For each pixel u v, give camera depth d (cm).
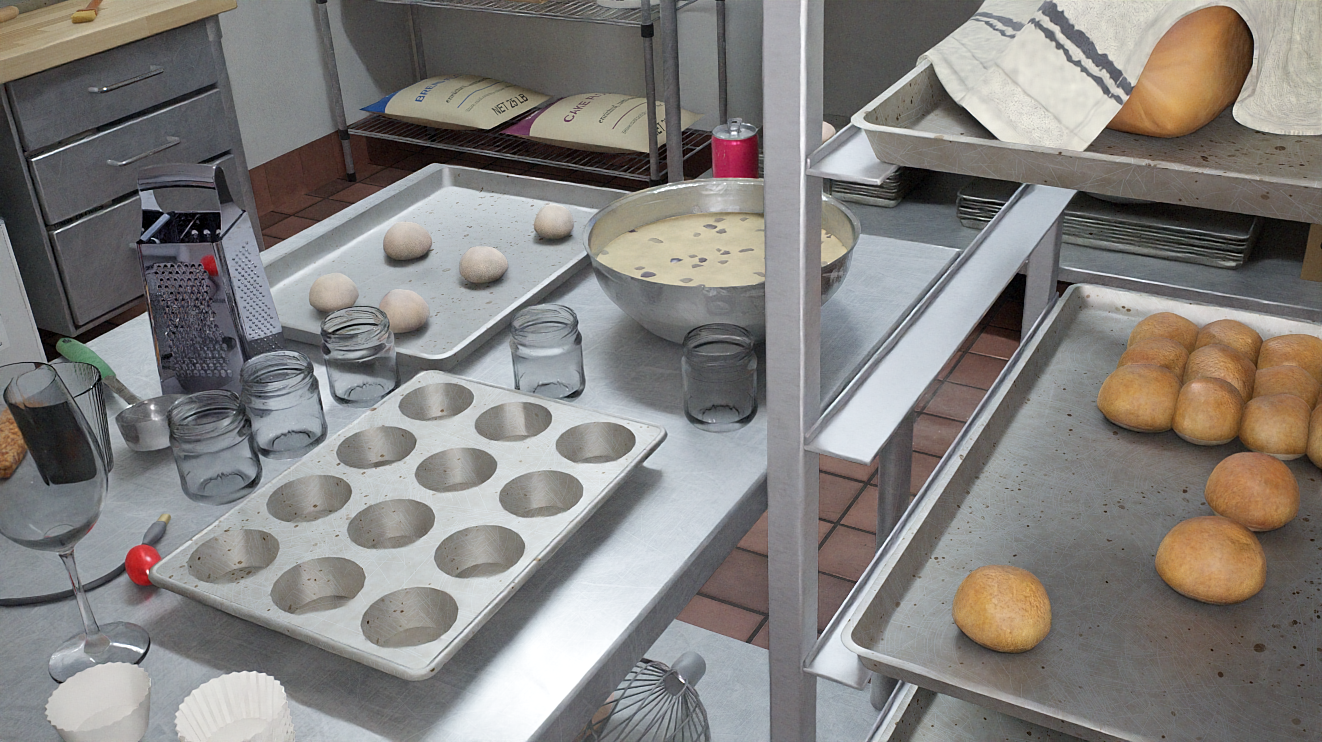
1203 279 290.0
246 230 125.6
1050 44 76.1
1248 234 288.9
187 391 126.5
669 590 100.3
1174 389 118.8
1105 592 101.1
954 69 84.9
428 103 417.3
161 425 118.0
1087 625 97.9
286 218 412.9
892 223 325.3
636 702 174.8
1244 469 106.0
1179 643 95.8
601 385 127.2
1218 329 126.2
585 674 91.8
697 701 161.1
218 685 83.8
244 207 309.8
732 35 398.6
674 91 330.9
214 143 298.2
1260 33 74.2
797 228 79.4
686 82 413.9
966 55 86.3
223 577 103.0
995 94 77.1
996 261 109.7
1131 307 140.2
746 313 124.2
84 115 267.6
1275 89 80.4
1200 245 293.8
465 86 421.5
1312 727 88.0
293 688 91.9
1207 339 126.3
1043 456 117.9
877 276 145.5
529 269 151.2
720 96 402.8
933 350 96.8
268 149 414.1
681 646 192.9
